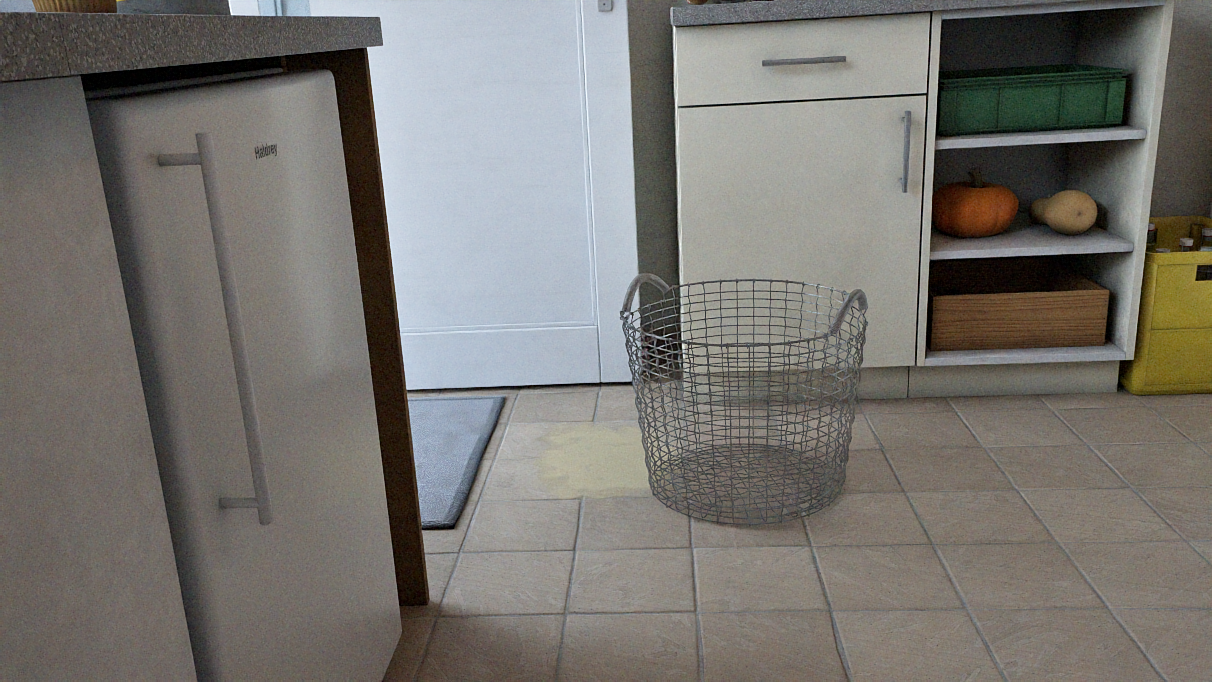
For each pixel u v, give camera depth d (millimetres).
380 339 1539
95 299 759
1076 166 2554
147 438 826
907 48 2149
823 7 2108
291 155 1124
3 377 653
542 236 2525
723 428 2319
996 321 2362
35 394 685
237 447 958
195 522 880
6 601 650
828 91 2181
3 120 663
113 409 778
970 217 2363
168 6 1023
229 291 856
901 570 1701
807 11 2111
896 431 2255
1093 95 2237
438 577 1754
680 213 2286
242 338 871
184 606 901
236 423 958
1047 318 2354
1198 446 2111
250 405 886
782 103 2194
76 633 723
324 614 1181
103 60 712
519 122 2446
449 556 1822
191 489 872
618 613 1622
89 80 1093
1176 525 1804
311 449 1154
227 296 857
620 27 2360
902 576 1683
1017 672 1433
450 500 2024
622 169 2455
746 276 2308
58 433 709
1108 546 1746
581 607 1641
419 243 2541
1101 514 1853
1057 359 2328
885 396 2443
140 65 762
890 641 1514
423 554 1653
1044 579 1656
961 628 1538
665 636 1552
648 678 1456
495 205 2506
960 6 2095
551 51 2396
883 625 1553
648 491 2030
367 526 1355
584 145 2445
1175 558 1701
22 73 623
